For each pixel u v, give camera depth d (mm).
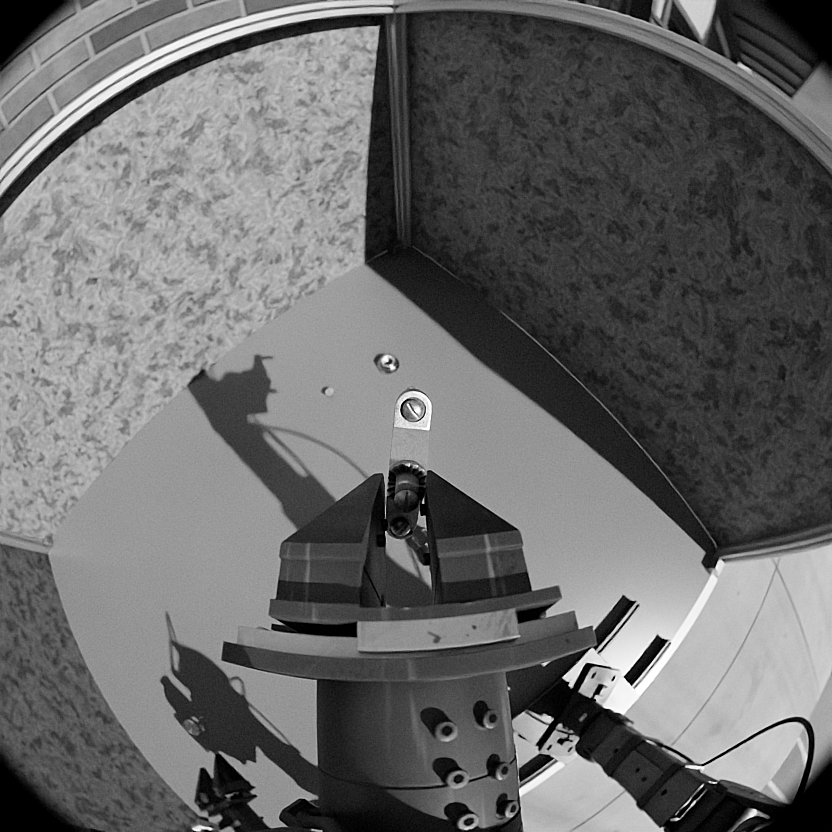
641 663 368
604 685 336
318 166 450
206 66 172
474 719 55
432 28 234
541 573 461
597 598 435
